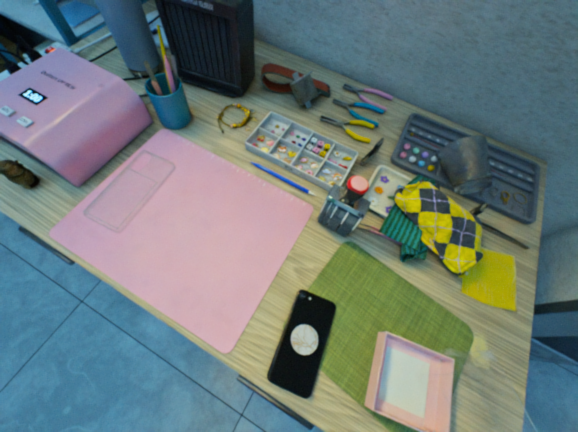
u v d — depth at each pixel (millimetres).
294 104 617
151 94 480
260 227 468
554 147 570
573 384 1080
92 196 471
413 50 561
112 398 948
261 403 974
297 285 428
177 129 557
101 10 494
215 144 546
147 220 458
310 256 452
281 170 529
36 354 991
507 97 542
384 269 449
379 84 655
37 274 1119
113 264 420
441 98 608
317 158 533
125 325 1056
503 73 514
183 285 414
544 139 567
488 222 510
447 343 403
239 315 400
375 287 434
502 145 607
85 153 455
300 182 519
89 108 452
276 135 545
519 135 586
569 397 1058
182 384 982
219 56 544
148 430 916
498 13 454
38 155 410
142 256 429
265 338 390
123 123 493
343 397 364
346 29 595
